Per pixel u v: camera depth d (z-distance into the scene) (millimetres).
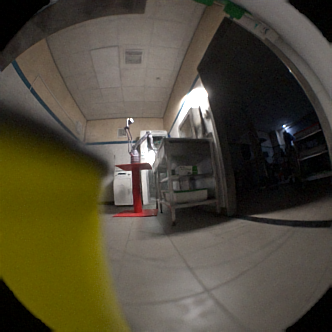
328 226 176
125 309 160
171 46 1636
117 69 2015
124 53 1649
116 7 202
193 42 1441
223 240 611
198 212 1587
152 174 3554
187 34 1354
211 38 979
